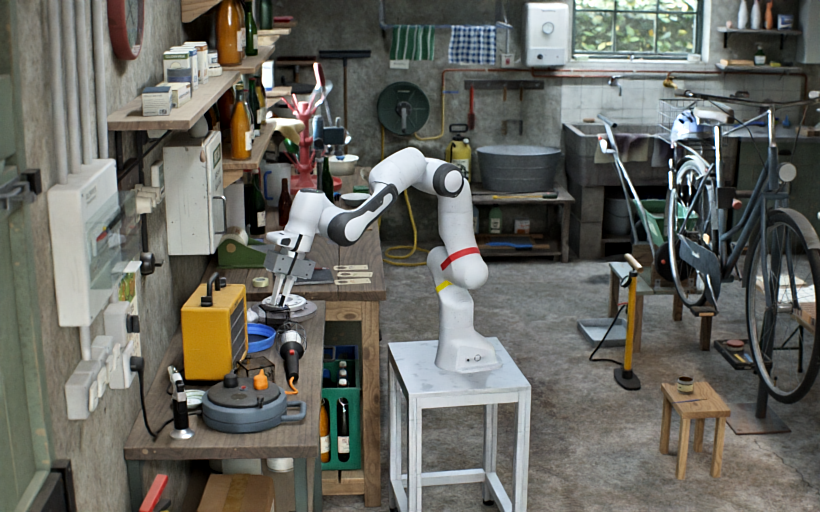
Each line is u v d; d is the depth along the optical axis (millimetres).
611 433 4590
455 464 4300
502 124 7592
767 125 7664
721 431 4121
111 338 2224
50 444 1857
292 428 2598
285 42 7319
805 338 5767
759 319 6083
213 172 3199
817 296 3462
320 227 3103
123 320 2316
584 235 7272
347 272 3914
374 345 3780
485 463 3918
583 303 6362
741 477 4176
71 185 1909
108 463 2321
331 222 3058
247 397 2593
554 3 7293
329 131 4636
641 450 4425
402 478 3880
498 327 5935
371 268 3972
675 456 4367
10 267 1729
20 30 1707
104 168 2083
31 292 1768
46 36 1864
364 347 3779
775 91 7674
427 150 7599
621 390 5059
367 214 3095
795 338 5767
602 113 7619
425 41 7001
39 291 1823
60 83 1875
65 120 2005
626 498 4019
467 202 3390
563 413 4798
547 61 7226
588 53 7659
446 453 4397
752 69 7414
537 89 7525
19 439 1752
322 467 3954
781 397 3767
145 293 2814
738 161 7207
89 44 2193
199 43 3045
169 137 3223
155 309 2958
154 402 2738
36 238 1809
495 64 7475
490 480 3869
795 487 4085
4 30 1646
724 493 4048
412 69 7439
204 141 3192
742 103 3852
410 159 3234
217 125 3809
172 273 3259
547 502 3992
